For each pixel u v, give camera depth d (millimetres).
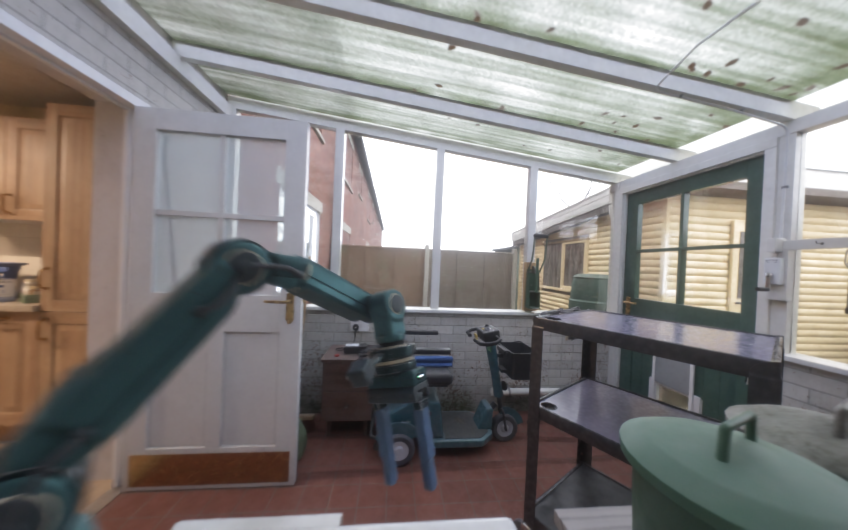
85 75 1202
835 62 1177
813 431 338
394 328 395
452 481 1615
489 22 1231
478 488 1572
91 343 1505
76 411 208
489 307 6411
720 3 1018
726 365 749
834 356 3186
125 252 1466
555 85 1553
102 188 1501
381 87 1768
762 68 1256
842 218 3180
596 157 2301
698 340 911
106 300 1510
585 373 1550
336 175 2281
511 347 2160
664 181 2091
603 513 438
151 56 1510
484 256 6358
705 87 1358
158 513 1337
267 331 1503
